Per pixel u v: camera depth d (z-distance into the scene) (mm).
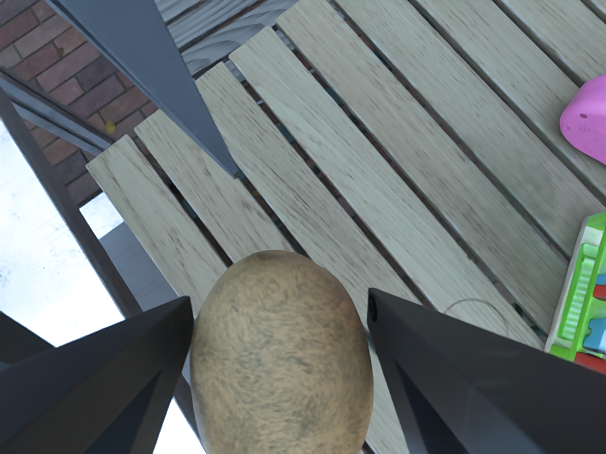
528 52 447
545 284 413
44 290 459
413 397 74
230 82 469
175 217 452
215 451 78
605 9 448
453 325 69
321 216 440
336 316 78
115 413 63
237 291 78
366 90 456
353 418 77
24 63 1288
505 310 412
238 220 446
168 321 83
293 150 453
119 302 459
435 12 462
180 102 81
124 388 66
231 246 443
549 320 408
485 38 453
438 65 453
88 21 72
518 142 435
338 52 464
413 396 74
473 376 52
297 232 439
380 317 87
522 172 430
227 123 463
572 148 430
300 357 72
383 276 426
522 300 413
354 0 472
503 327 410
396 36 462
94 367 59
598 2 449
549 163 429
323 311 76
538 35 450
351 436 77
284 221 442
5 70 601
